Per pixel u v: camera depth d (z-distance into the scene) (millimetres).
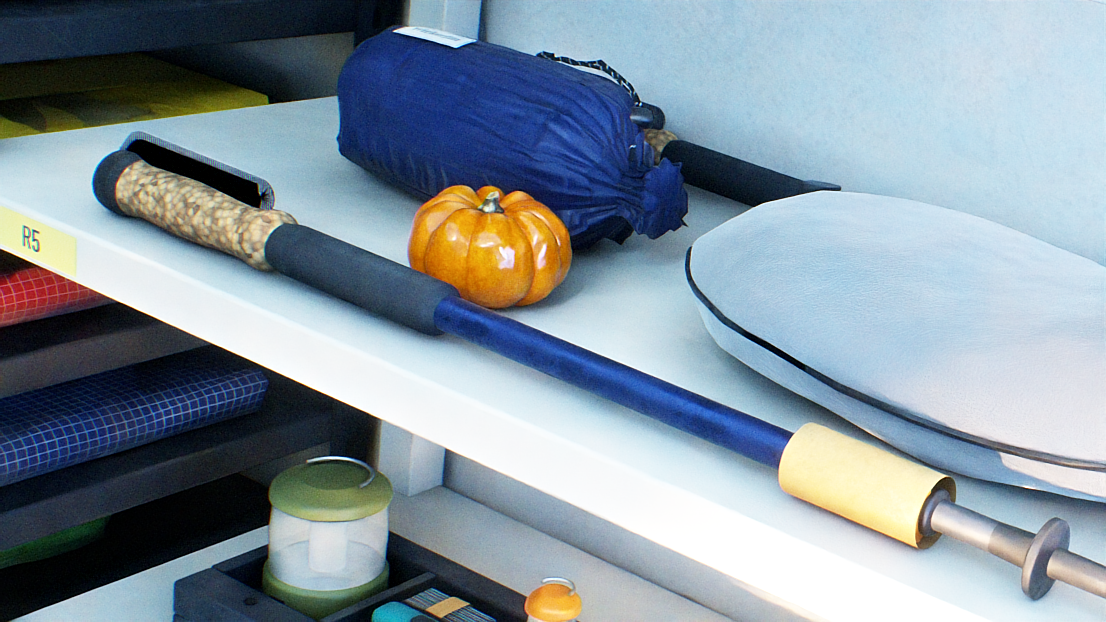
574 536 1376
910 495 745
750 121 1221
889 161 1177
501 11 1301
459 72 1009
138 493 1257
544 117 984
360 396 850
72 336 1182
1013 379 802
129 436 1258
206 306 887
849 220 927
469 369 849
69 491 1209
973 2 1124
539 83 998
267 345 872
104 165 935
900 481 749
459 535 1340
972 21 1127
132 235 928
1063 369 806
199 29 1186
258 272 913
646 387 807
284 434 1361
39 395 1247
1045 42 1107
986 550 743
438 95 1003
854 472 756
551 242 916
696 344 932
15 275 1164
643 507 783
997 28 1120
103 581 1320
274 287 899
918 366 812
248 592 1149
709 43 1223
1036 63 1113
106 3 1143
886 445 856
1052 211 1129
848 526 769
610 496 790
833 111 1188
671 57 1240
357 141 1038
